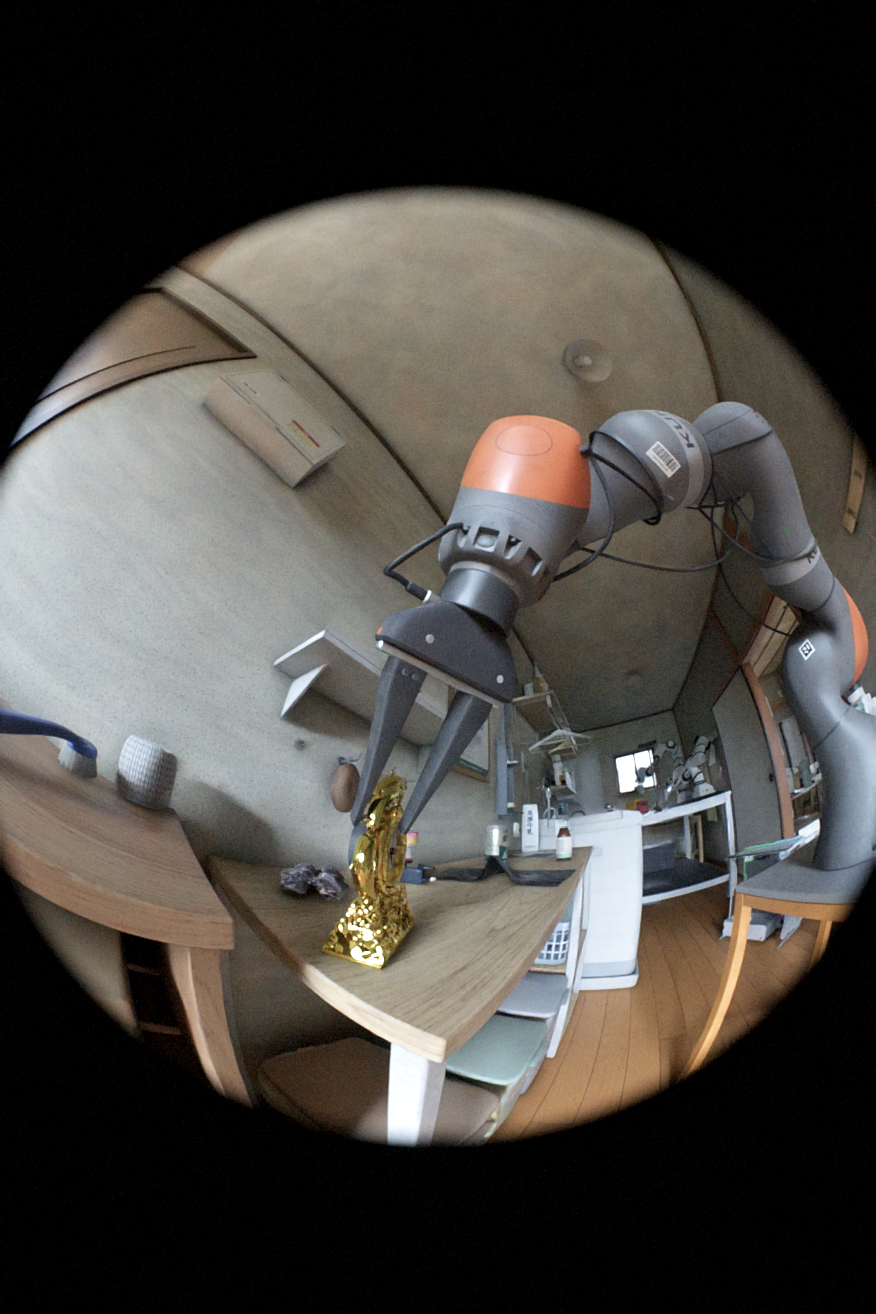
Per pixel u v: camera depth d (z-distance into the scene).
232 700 0.345
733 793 1.298
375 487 0.872
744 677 1.168
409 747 0.691
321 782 0.445
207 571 0.334
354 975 0.089
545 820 1.147
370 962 0.106
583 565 0.211
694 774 1.533
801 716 0.166
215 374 0.267
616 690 2.883
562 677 2.719
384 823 0.184
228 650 0.355
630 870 0.782
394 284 0.309
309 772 0.431
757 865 0.443
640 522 1.206
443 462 1.126
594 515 0.257
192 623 0.304
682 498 0.179
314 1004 0.192
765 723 0.938
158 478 0.228
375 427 0.965
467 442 1.025
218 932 0.052
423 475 1.193
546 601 1.872
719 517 0.957
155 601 0.249
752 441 0.092
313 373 0.643
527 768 1.488
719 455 0.155
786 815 0.538
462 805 0.832
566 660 2.460
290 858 0.336
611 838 0.920
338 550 0.638
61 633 0.105
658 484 0.173
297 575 0.511
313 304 0.337
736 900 0.157
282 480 0.499
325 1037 0.141
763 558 0.172
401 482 1.081
